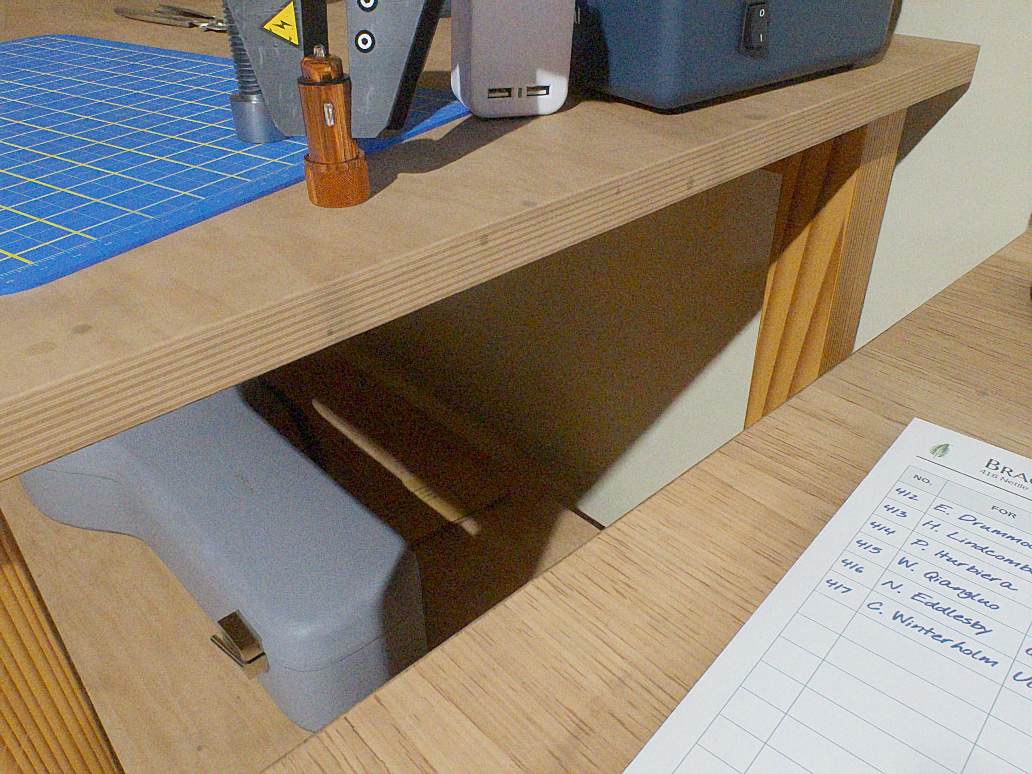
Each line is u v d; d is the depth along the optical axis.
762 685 0.262
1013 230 0.630
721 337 0.884
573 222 0.364
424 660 0.288
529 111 0.452
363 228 0.329
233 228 0.332
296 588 0.819
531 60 0.437
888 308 0.730
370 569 0.838
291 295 0.282
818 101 0.470
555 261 1.036
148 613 1.006
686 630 0.296
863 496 0.335
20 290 0.288
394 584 0.827
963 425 0.395
